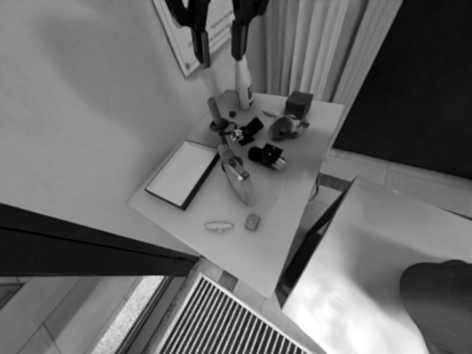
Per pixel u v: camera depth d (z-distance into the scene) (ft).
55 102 0.904
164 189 1.383
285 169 1.289
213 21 1.558
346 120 3.613
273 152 1.187
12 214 0.959
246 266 0.984
